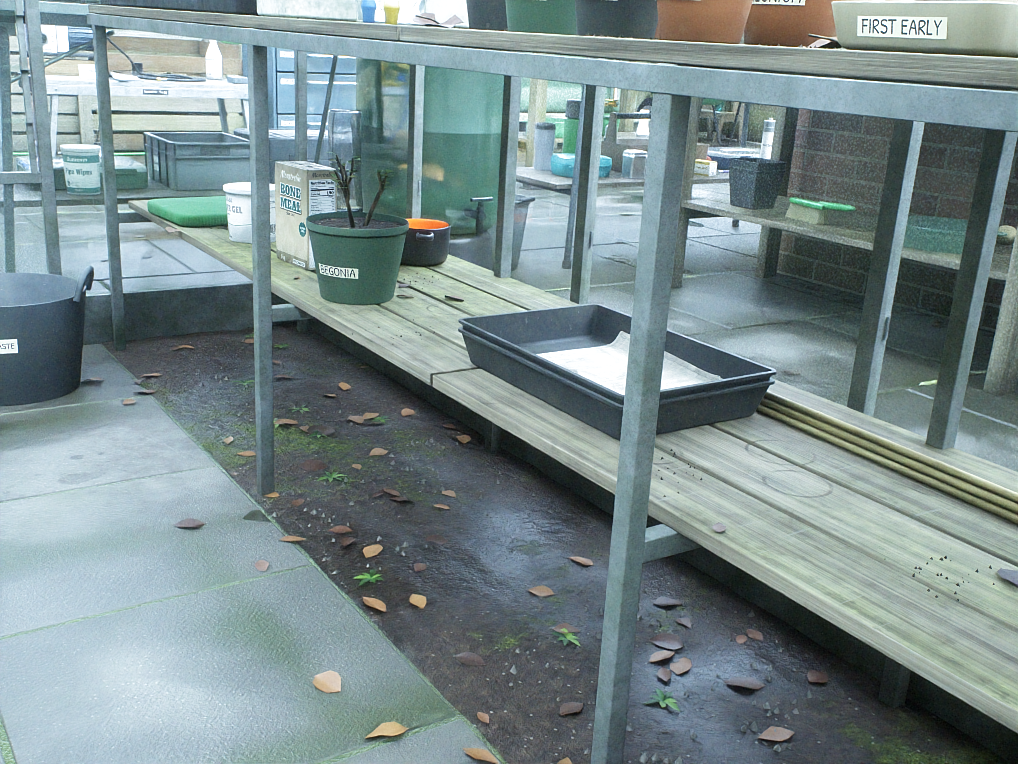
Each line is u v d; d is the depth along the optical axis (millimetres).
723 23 1006
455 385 1403
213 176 3215
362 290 1764
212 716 1293
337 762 1226
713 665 1460
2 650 1404
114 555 1660
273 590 1583
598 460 1181
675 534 1060
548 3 1254
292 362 2635
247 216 2185
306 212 1965
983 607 915
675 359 1462
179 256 3732
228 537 1737
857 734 1332
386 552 1716
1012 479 1197
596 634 1509
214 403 2337
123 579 1592
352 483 1964
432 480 2001
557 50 1024
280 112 5076
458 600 1586
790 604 1565
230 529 1764
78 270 3446
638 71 925
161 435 2140
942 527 1065
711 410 1295
